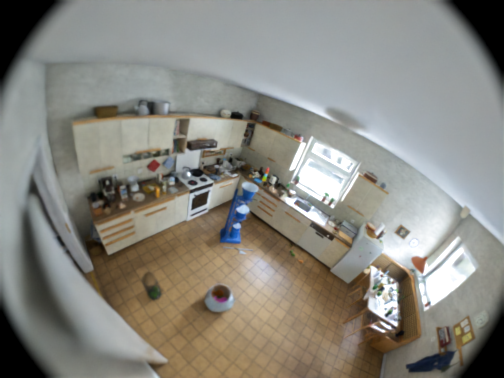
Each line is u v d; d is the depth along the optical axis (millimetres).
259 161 4379
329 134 3174
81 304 336
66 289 286
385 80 252
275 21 211
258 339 1877
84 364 264
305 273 3176
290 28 223
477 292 789
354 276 2997
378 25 111
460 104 124
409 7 55
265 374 1446
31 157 507
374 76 267
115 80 1396
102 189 2005
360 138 2826
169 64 1300
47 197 933
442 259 2002
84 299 446
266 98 3727
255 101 3830
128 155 1972
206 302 1983
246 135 3894
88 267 1655
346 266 3065
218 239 3285
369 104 515
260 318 2172
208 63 922
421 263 1670
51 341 181
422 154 741
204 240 3146
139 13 200
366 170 2928
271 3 155
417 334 1393
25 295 179
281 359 1666
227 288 2232
